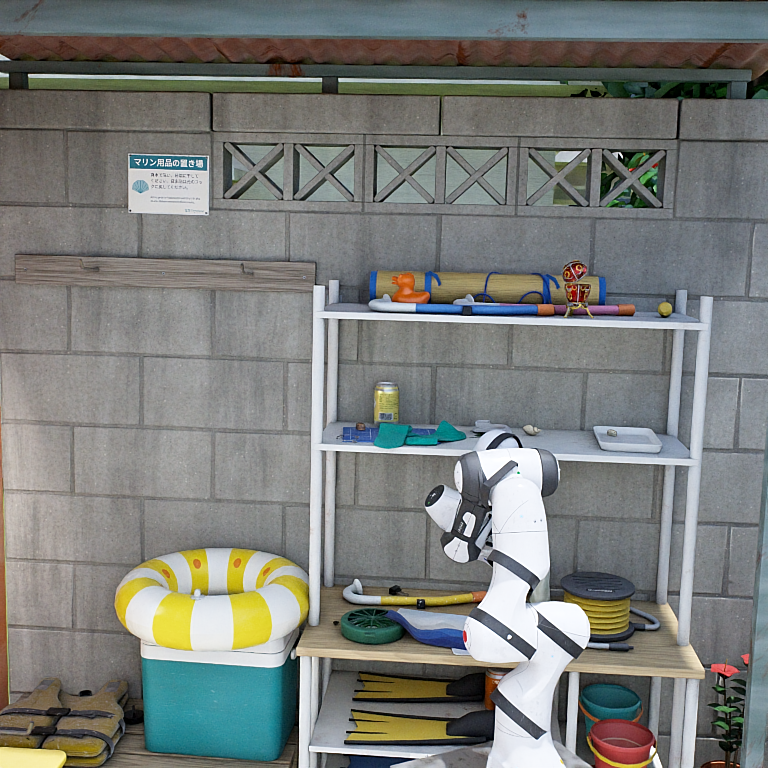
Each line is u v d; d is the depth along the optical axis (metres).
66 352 2.846
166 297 2.797
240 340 2.795
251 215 2.745
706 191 2.640
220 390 2.820
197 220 2.759
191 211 2.753
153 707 2.622
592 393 2.737
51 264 2.789
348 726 2.575
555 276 2.651
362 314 2.441
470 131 2.653
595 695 2.789
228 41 2.568
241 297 2.778
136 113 2.717
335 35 2.148
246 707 2.592
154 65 2.750
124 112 2.719
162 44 2.583
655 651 2.457
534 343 2.731
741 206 2.638
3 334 2.848
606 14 2.097
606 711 2.656
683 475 2.747
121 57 2.733
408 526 2.830
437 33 2.129
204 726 2.614
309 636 2.495
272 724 2.595
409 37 2.146
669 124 2.610
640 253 2.675
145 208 2.762
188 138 2.731
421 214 2.712
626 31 2.098
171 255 2.778
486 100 2.638
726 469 2.736
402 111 2.660
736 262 2.659
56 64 2.771
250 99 2.687
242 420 2.827
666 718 2.846
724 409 2.714
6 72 2.800
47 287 2.819
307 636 2.495
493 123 2.645
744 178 2.627
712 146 2.623
